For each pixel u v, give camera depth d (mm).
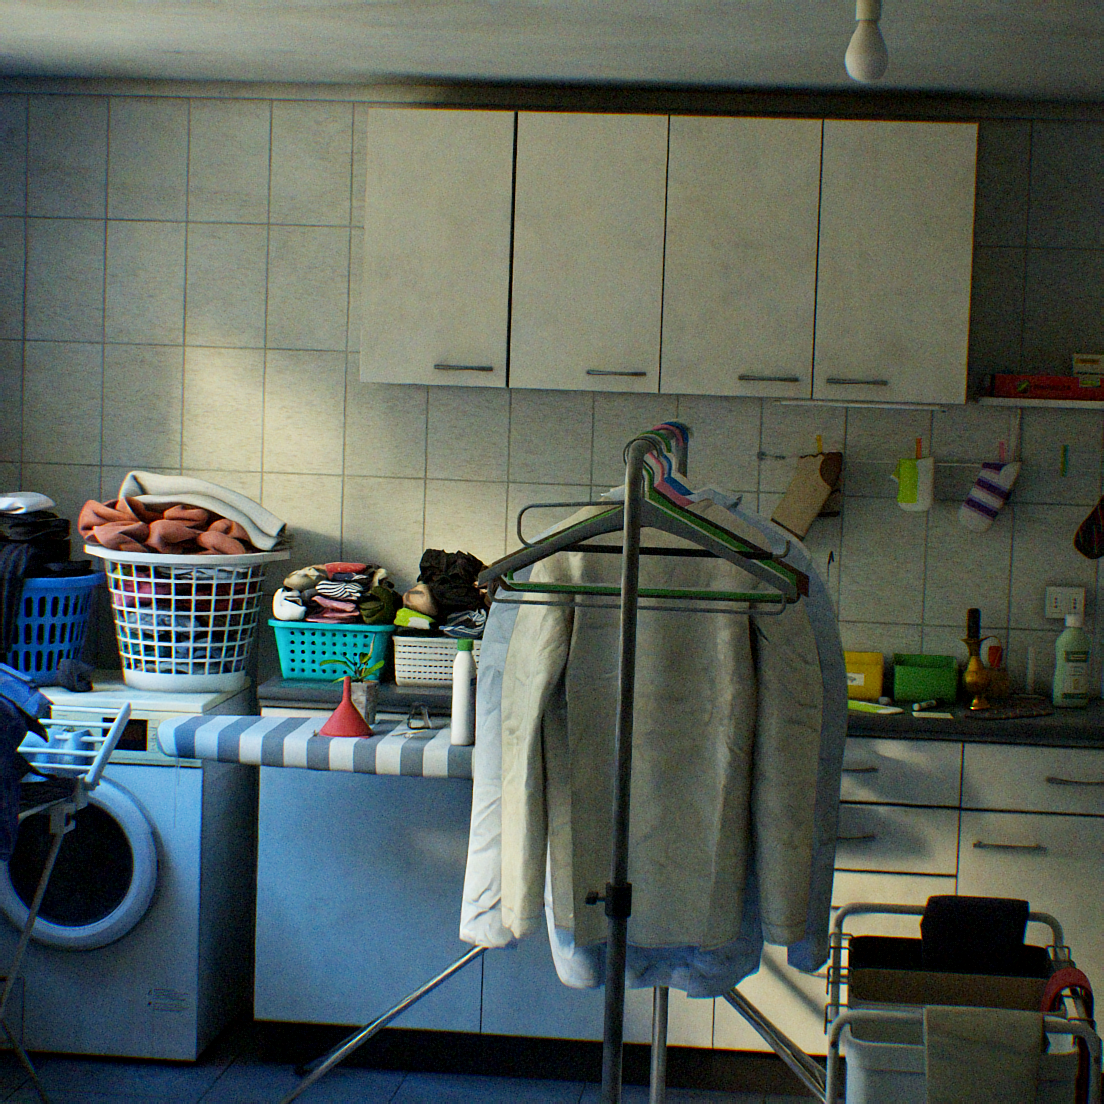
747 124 6311
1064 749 6139
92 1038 6404
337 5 5021
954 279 6286
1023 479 6609
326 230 6747
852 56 4291
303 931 6359
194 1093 6188
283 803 6341
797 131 6300
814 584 4159
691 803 4058
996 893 6179
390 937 6337
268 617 6834
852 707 6257
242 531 6515
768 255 6328
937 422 6622
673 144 6332
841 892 6217
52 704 5790
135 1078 6292
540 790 4056
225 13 5218
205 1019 6467
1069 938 6169
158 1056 6390
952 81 6090
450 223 6401
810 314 6327
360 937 6345
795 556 4160
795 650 4024
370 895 6335
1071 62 5589
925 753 6173
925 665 6643
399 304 6428
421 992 6070
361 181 6729
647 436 3680
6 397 6865
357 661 6397
